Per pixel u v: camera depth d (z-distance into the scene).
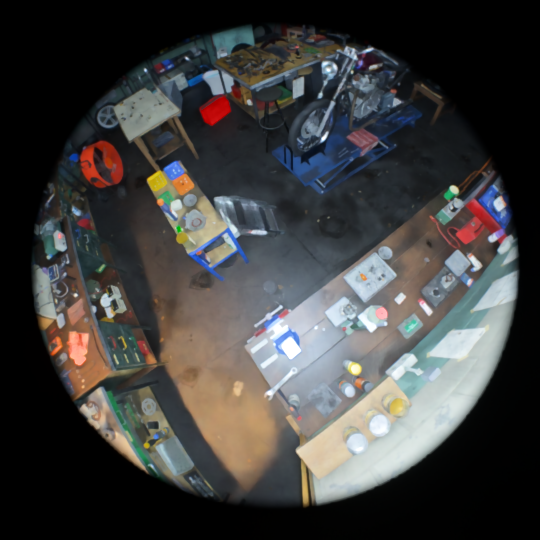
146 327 2.266
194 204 1.835
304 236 2.584
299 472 1.778
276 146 3.112
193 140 3.321
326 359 1.305
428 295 1.372
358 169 2.821
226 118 3.439
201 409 2.041
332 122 2.087
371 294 1.410
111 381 1.619
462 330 0.993
